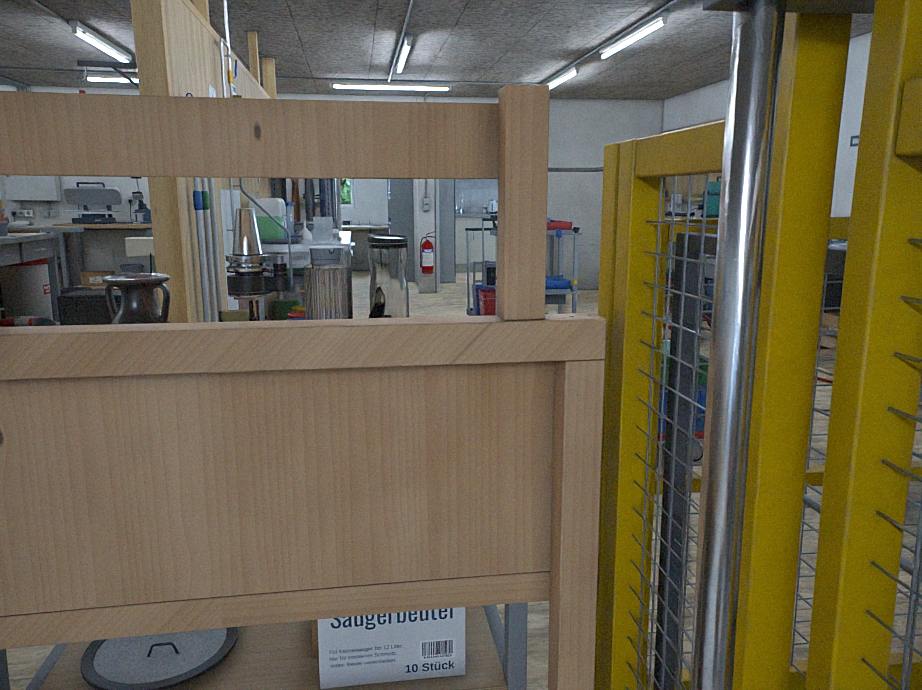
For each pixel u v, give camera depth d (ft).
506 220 3.856
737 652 2.938
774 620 2.872
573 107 29.299
